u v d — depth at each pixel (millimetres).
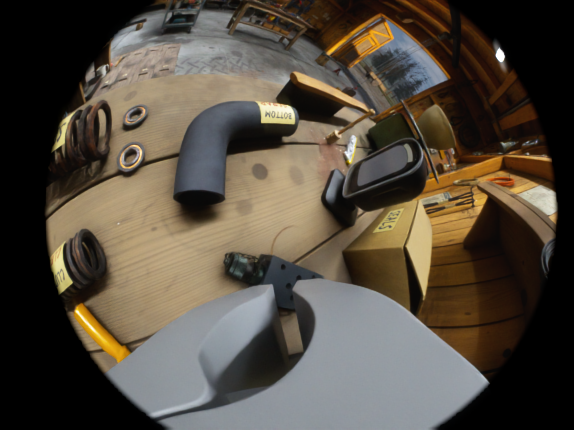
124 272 62
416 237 187
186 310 91
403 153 149
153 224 92
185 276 101
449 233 521
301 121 245
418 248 177
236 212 146
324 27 3165
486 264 216
